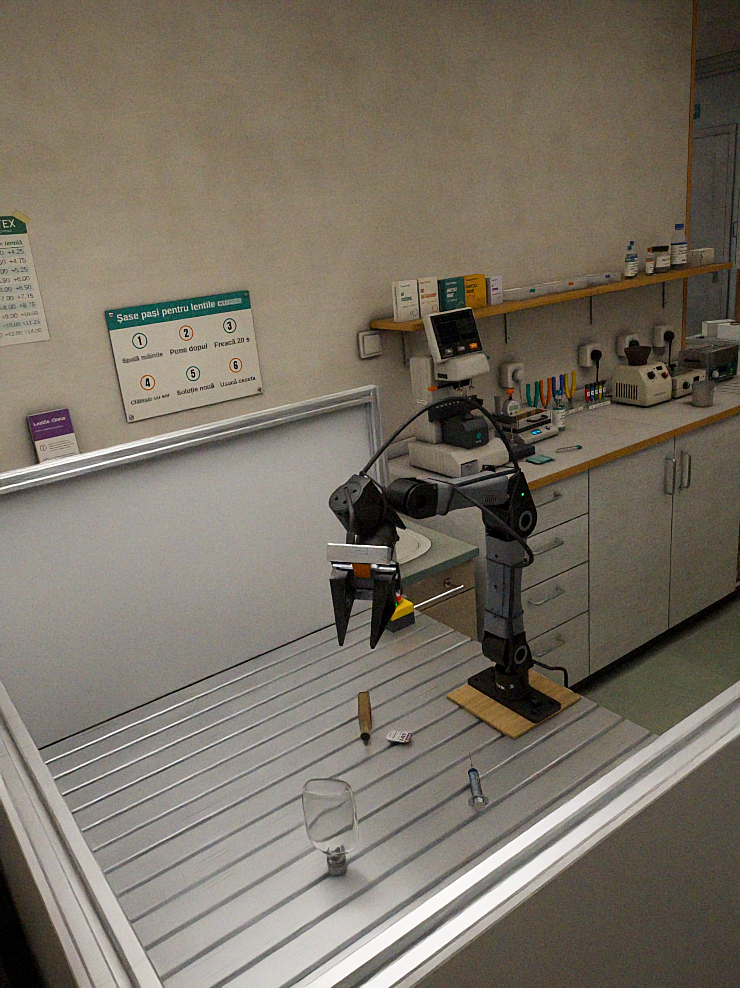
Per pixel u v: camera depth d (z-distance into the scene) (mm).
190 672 1705
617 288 2854
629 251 2955
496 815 1252
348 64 2289
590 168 2958
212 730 1543
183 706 1633
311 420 1750
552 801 1277
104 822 1335
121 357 2081
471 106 2577
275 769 1412
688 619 3173
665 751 532
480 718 1490
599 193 3016
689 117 3227
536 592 2466
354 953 405
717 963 599
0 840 803
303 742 1480
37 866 484
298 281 2346
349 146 2349
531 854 464
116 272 2035
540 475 2361
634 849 485
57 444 2007
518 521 1382
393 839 1225
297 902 1128
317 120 2270
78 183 1936
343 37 2262
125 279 2052
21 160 1853
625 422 2827
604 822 473
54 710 1543
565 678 1616
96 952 421
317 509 1811
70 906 452
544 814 1244
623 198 3101
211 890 1164
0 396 1937
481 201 2687
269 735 1510
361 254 2454
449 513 2414
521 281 2877
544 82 2736
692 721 555
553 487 2405
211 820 1304
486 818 1248
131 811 1344
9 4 1773
